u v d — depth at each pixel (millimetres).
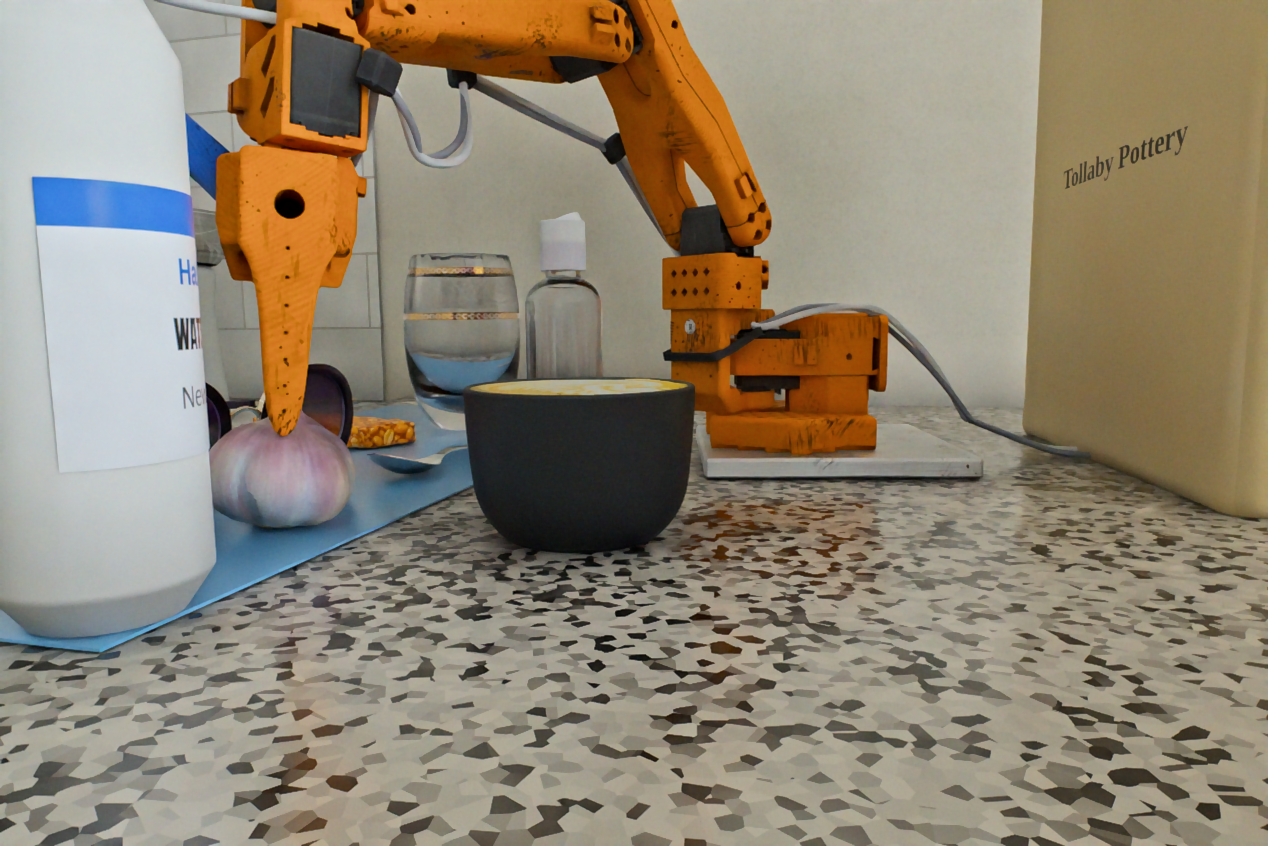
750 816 146
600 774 159
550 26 359
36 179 203
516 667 208
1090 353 492
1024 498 391
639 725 178
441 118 865
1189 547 307
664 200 471
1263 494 346
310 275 301
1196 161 378
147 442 222
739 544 318
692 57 416
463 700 191
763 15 778
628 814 146
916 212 767
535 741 172
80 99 206
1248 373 344
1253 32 334
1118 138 456
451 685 199
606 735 174
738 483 432
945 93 749
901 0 748
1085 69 500
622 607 251
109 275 213
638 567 290
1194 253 380
